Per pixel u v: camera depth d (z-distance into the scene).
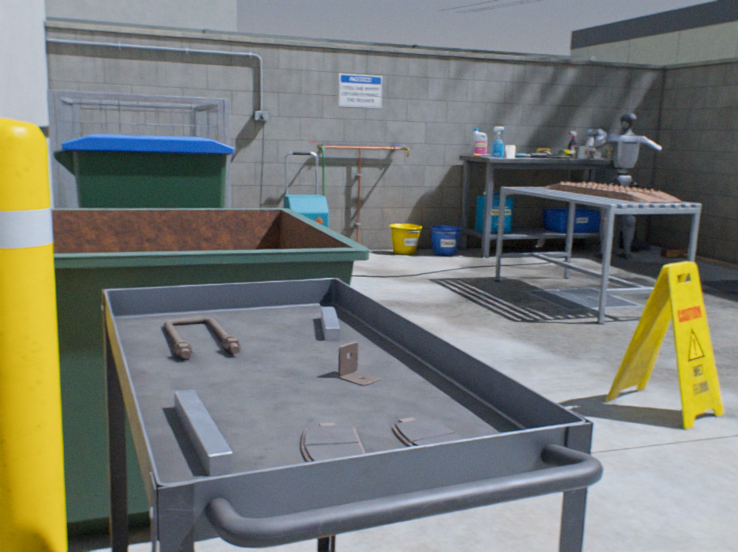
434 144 6.915
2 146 1.361
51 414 1.508
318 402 0.966
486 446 0.745
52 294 1.485
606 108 7.429
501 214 5.514
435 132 6.895
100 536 2.001
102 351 1.781
